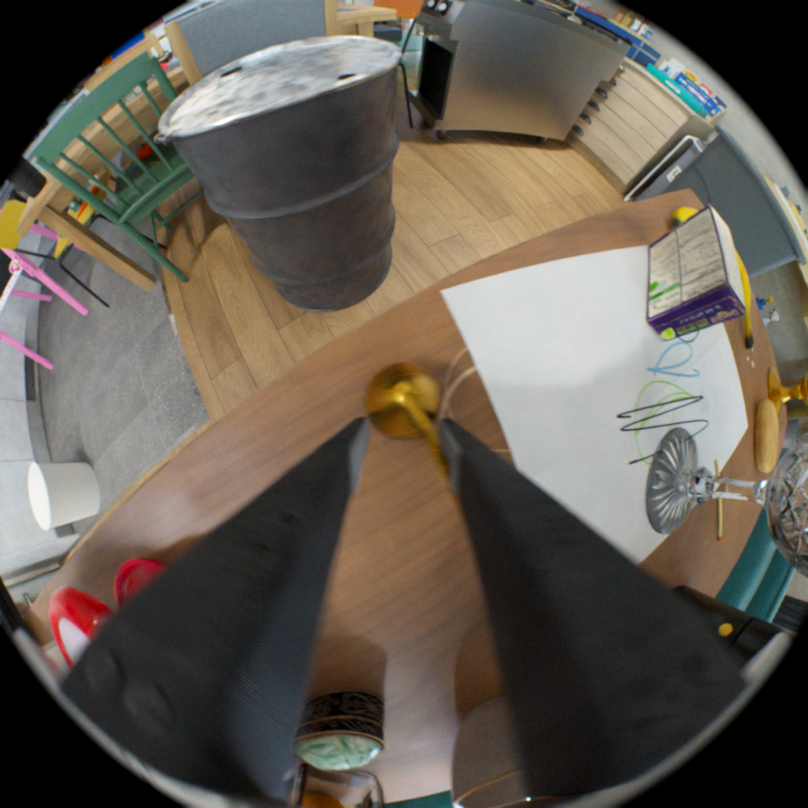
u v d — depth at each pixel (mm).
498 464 66
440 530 125
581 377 135
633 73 374
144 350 875
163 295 899
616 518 130
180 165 484
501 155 1052
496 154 1050
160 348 881
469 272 137
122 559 110
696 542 132
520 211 1015
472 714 107
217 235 934
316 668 114
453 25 350
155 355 877
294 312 921
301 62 238
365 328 132
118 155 974
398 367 108
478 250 979
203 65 208
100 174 507
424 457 128
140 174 477
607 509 130
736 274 73
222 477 122
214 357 892
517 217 1010
